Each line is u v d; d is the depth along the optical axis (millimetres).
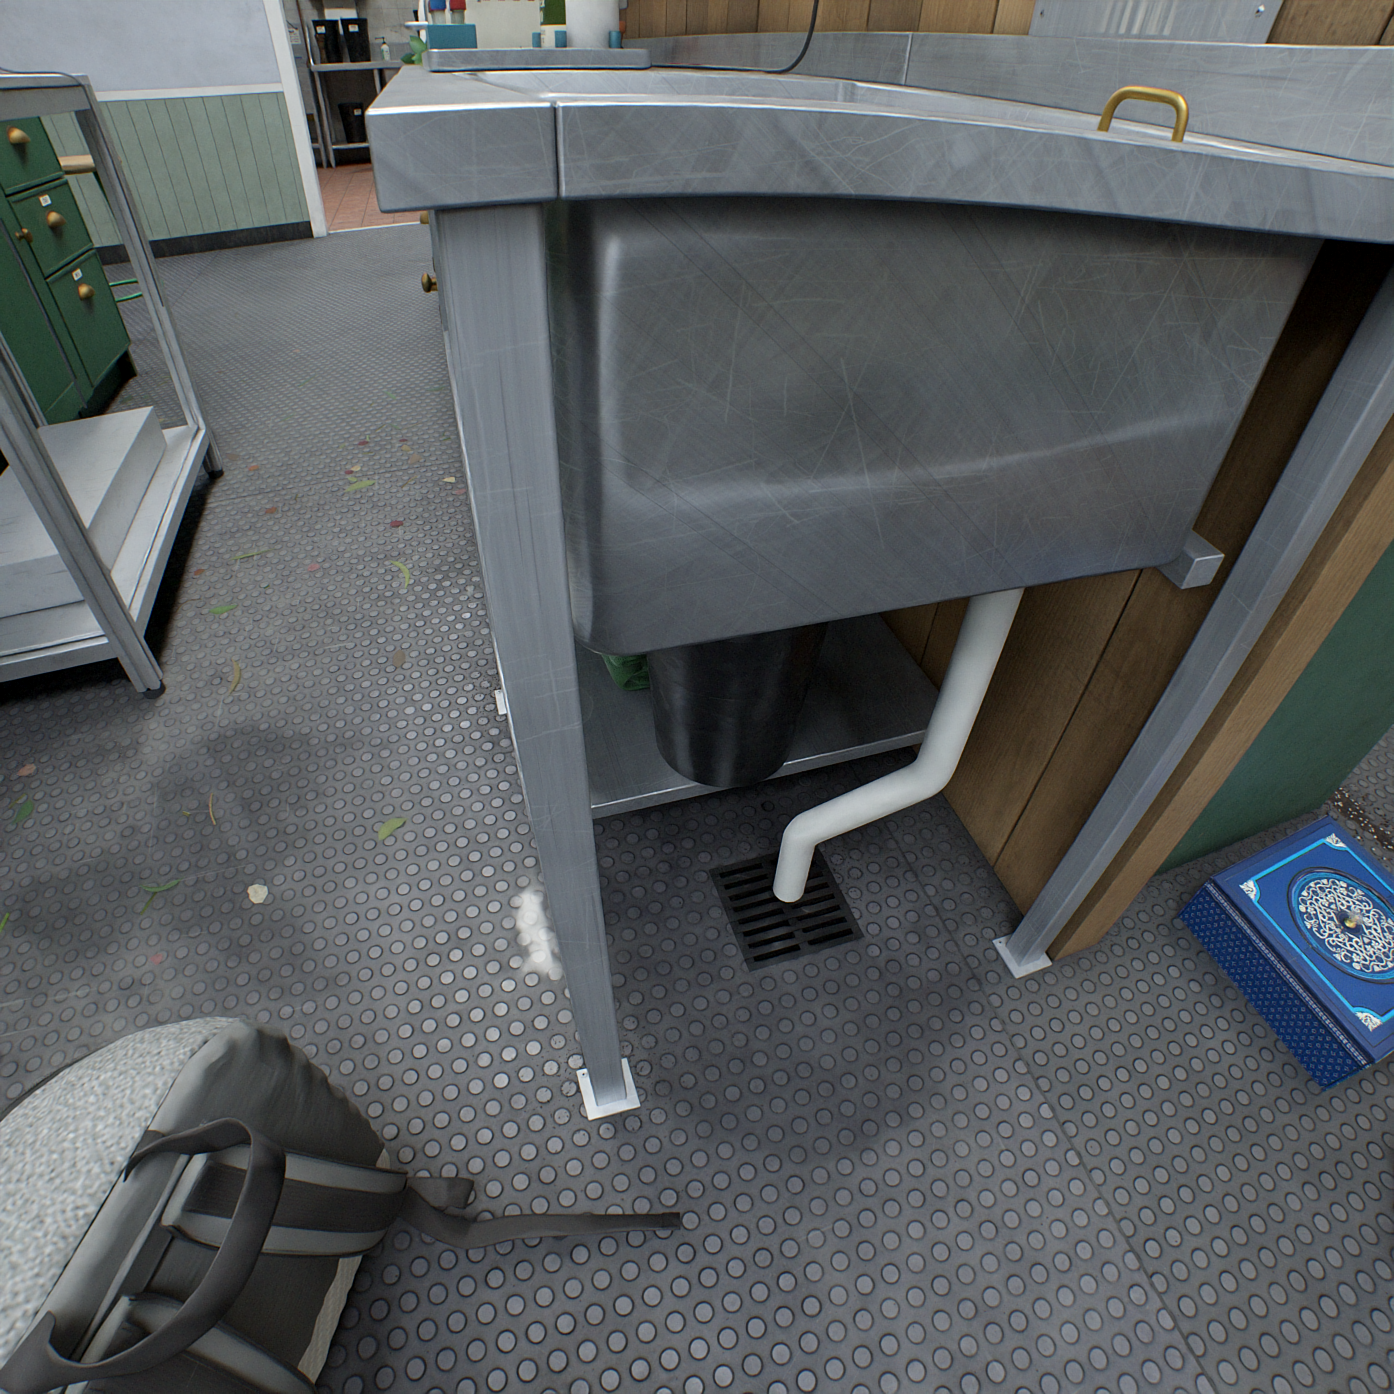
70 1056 784
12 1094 746
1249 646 580
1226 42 489
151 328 2790
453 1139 766
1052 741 887
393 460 1883
